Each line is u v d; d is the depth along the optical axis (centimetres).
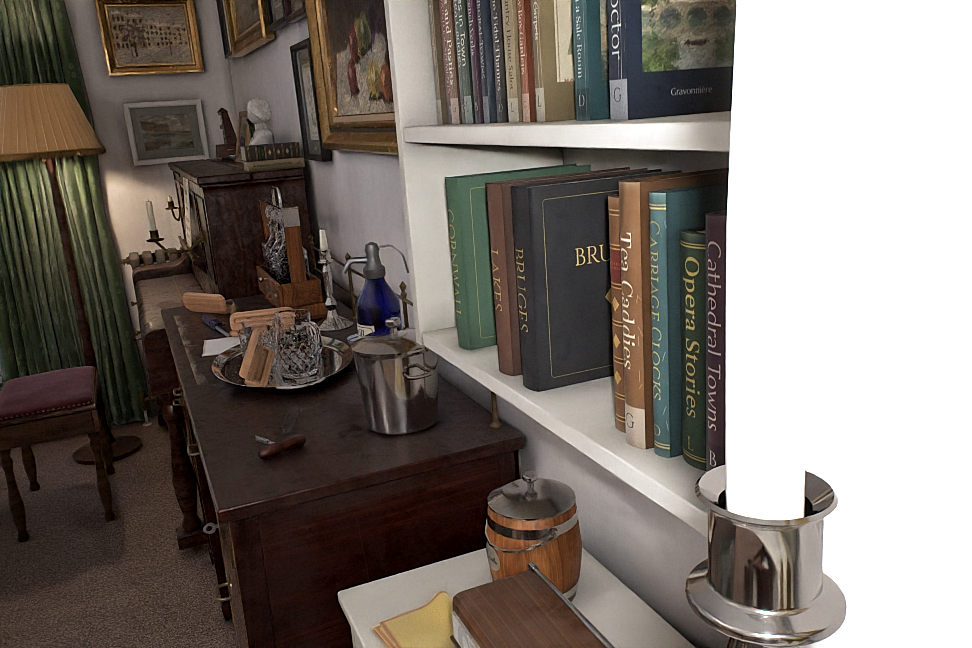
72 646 251.3
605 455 75.4
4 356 401.5
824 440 36.0
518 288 90.7
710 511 23.3
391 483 139.3
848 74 31.8
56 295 403.7
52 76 386.8
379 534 140.4
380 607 119.7
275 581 134.5
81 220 403.4
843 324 34.0
